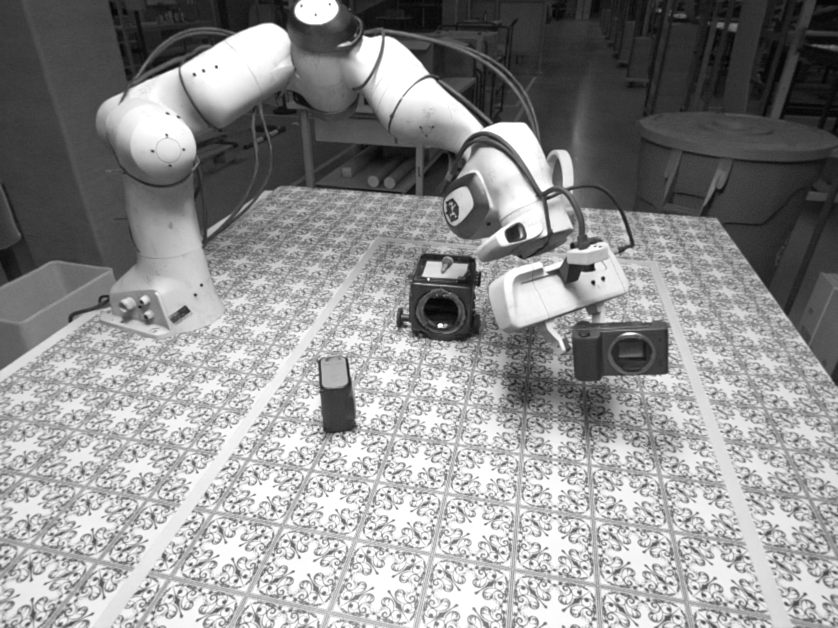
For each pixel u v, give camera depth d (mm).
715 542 623
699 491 687
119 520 643
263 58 906
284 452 741
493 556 606
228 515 651
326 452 742
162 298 959
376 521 645
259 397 842
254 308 1078
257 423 791
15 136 2424
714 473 713
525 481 700
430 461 729
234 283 1170
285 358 932
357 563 597
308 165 3557
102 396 841
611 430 783
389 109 875
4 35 2191
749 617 547
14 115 2370
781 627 538
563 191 664
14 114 2368
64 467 714
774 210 1952
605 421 799
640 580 582
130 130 785
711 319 1053
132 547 612
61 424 785
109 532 629
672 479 704
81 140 2438
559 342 708
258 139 5458
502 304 693
